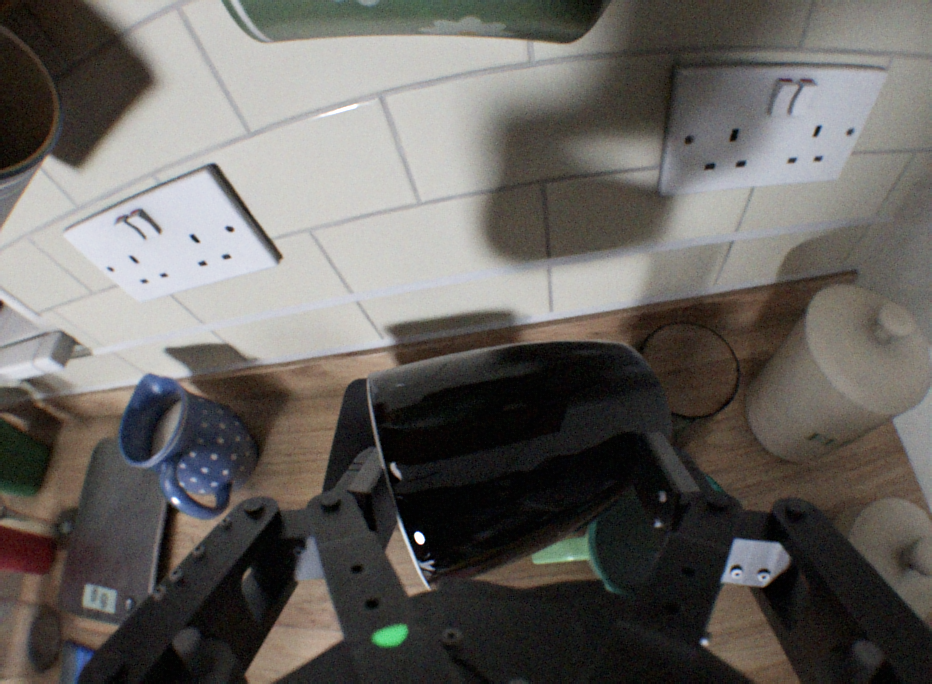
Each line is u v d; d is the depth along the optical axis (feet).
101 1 0.385
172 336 1.075
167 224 0.717
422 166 0.733
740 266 1.051
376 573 0.207
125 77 0.487
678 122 0.648
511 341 1.203
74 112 0.505
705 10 0.505
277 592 0.270
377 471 0.354
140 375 1.273
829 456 0.978
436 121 0.659
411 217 0.834
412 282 1.004
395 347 1.205
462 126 0.672
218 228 0.750
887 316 0.644
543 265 0.981
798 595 0.233
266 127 0.621
